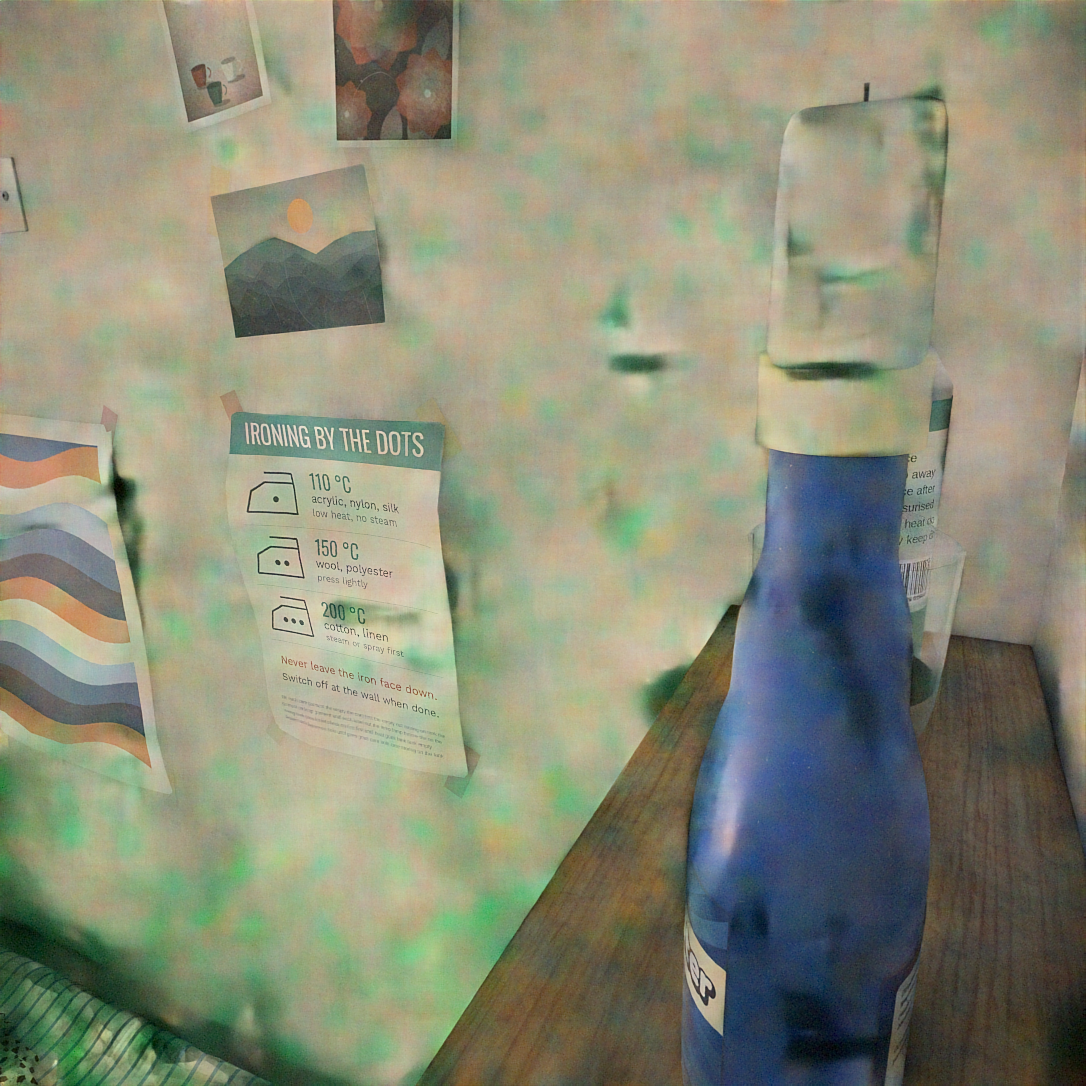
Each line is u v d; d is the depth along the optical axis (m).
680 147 0.449
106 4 0.594
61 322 0.715
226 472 0.678
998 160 0.388
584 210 0.482
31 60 0.643
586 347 0.506
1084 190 0.376
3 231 0.709
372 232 0.548
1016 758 0.335
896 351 0.118
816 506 0.154
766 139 0.429
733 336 0.465
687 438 0.494
